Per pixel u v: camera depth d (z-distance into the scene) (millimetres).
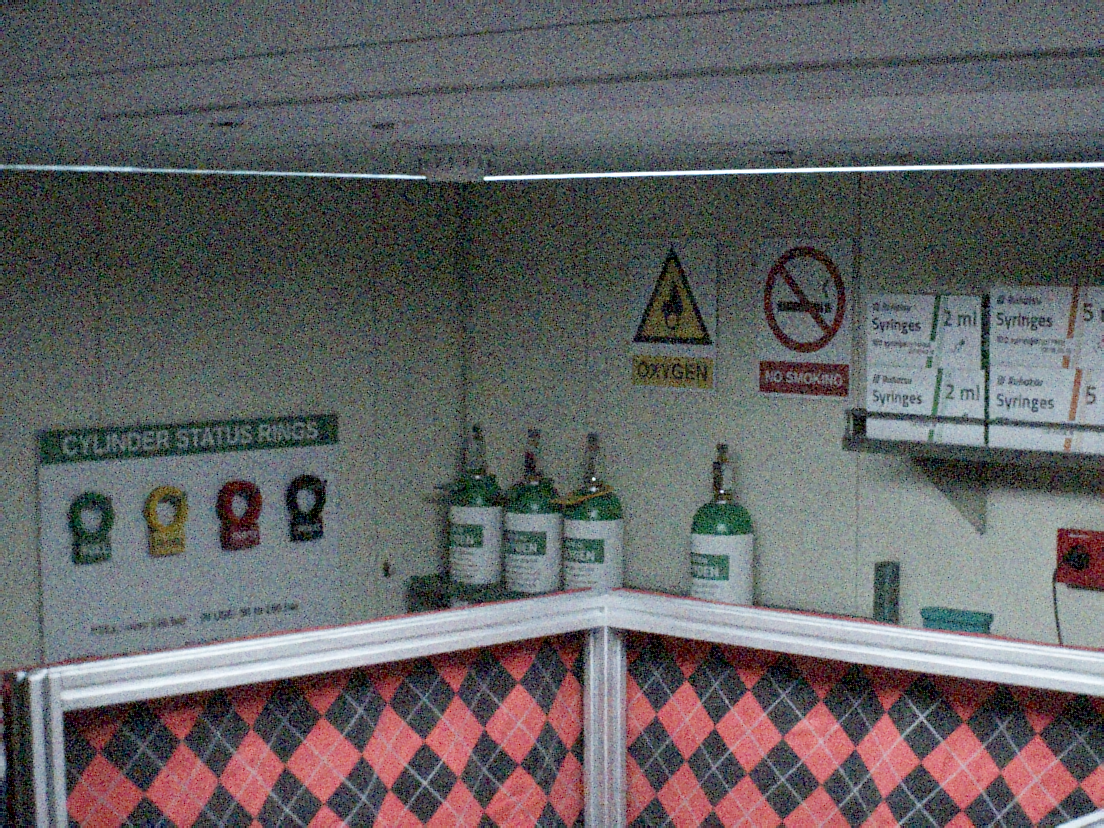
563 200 4142
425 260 4244
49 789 2292
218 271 3882
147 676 2390
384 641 2650
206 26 1354
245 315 3929
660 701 2945
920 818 2670
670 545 3991
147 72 1693
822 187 3753
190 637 3837
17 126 2398
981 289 3552
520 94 1926
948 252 3591
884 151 2980
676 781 2928
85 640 3672
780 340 3814
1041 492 3487
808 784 2795
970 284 3565
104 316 3704
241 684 2479
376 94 1961
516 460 4238
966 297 3260
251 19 1317
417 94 1927
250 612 3936
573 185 4125
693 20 1334
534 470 4016
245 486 3878
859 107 2138
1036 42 1446
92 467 3678
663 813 2945
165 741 2461
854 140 2751
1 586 3559
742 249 3868
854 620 2742
